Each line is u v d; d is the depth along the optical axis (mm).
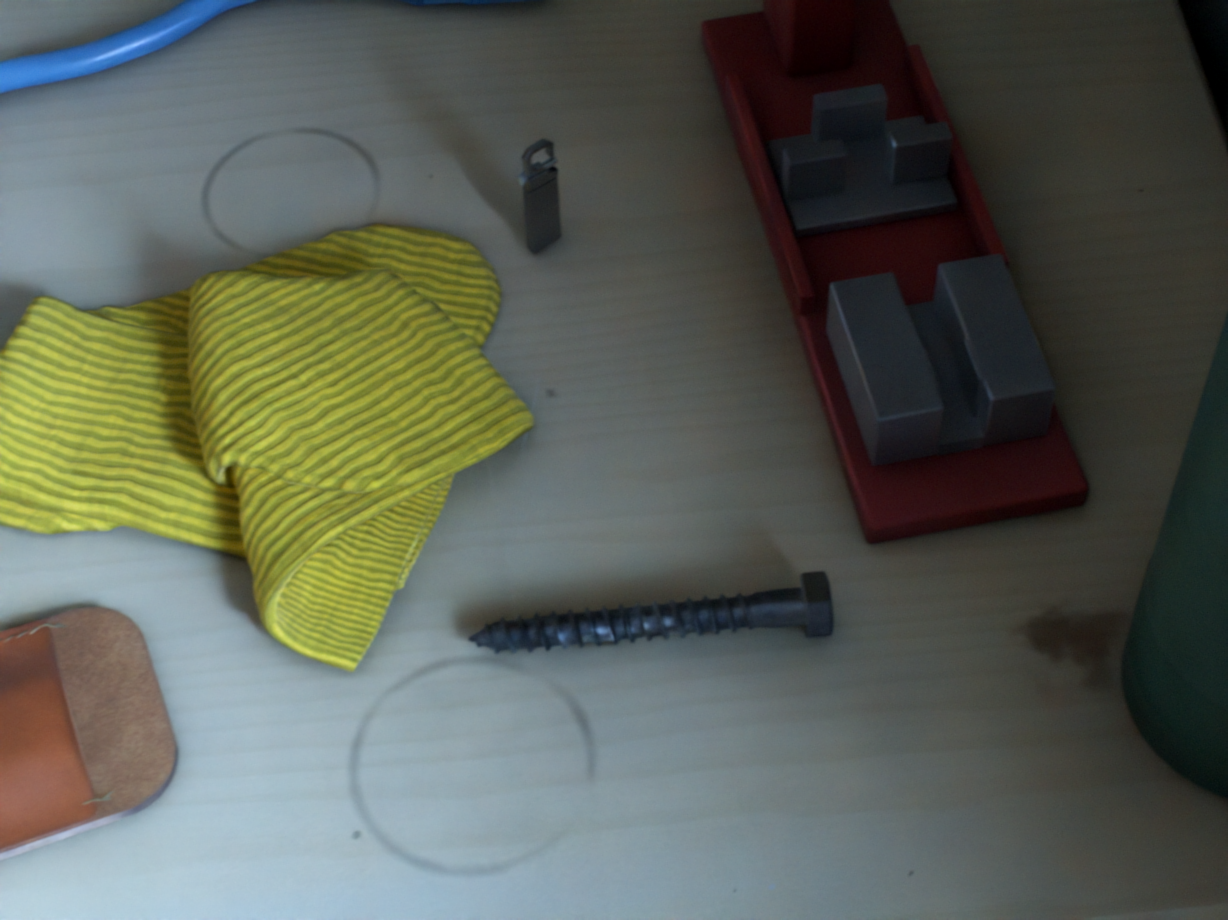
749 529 673
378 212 755
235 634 655
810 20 754
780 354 713
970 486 668
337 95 790
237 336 685
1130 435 690
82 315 713
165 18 801
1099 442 689
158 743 627
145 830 617
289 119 783
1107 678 638
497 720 635
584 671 644
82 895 605
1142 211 747
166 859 611
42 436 685
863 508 665
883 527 661
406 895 603
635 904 599
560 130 777
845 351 681
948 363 690
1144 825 610
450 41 805
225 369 677
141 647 647
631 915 598
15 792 613
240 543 668
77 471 679
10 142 780
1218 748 594
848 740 628
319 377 680
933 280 717
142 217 757
